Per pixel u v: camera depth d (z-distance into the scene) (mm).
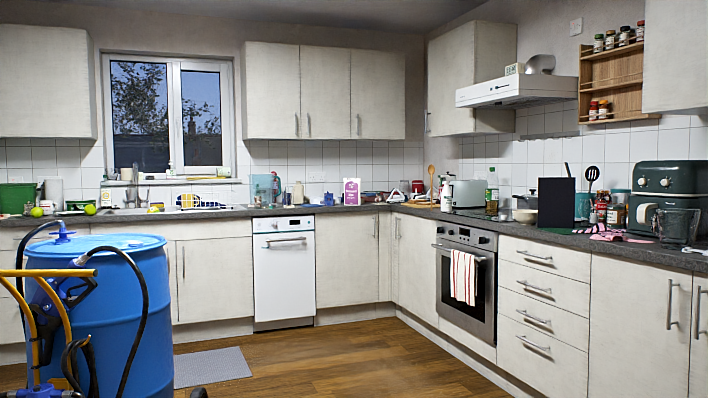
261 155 3963
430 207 3409
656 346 1712
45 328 1679
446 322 3050
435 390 2634
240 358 3078
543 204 2299
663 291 1681
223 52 3820
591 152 2661
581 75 2619
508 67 2648
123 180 3640
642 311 1759
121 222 3141
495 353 2587
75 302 1682
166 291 2007
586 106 2644
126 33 3584
